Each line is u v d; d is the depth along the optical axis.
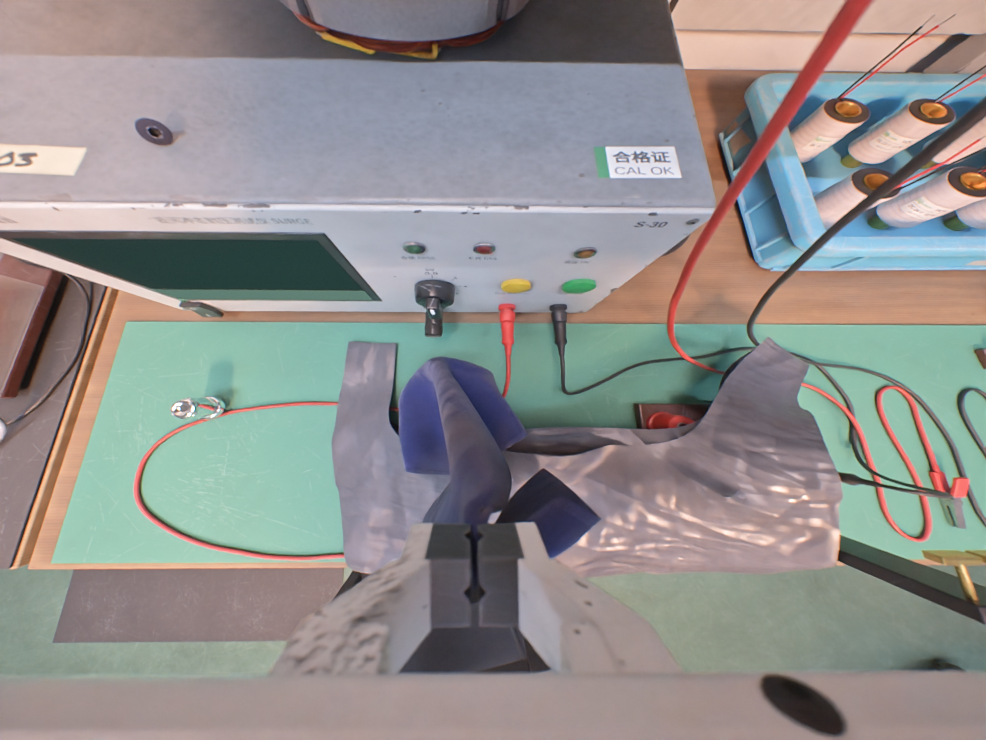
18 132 0.138
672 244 0.160
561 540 0.085
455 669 0.593
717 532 0.192
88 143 0.137
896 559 0.156
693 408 0.263
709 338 0.292
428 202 0.132
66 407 0.272
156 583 0.889
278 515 0.248
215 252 0.167
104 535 0.243
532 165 0.137
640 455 0.213
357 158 0.137
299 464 0.258
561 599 0.054
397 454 0.242
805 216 0.255
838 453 0.266
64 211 0.133
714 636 0.876
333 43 0.155
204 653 0.851
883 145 0.299
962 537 0.251
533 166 0.137
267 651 0.854
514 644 0.604
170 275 0.198
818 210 0.282
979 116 0.064
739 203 0.324
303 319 0.294
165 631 0.859
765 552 0.186
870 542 0.249
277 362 0.281
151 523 0.246
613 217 0.137
